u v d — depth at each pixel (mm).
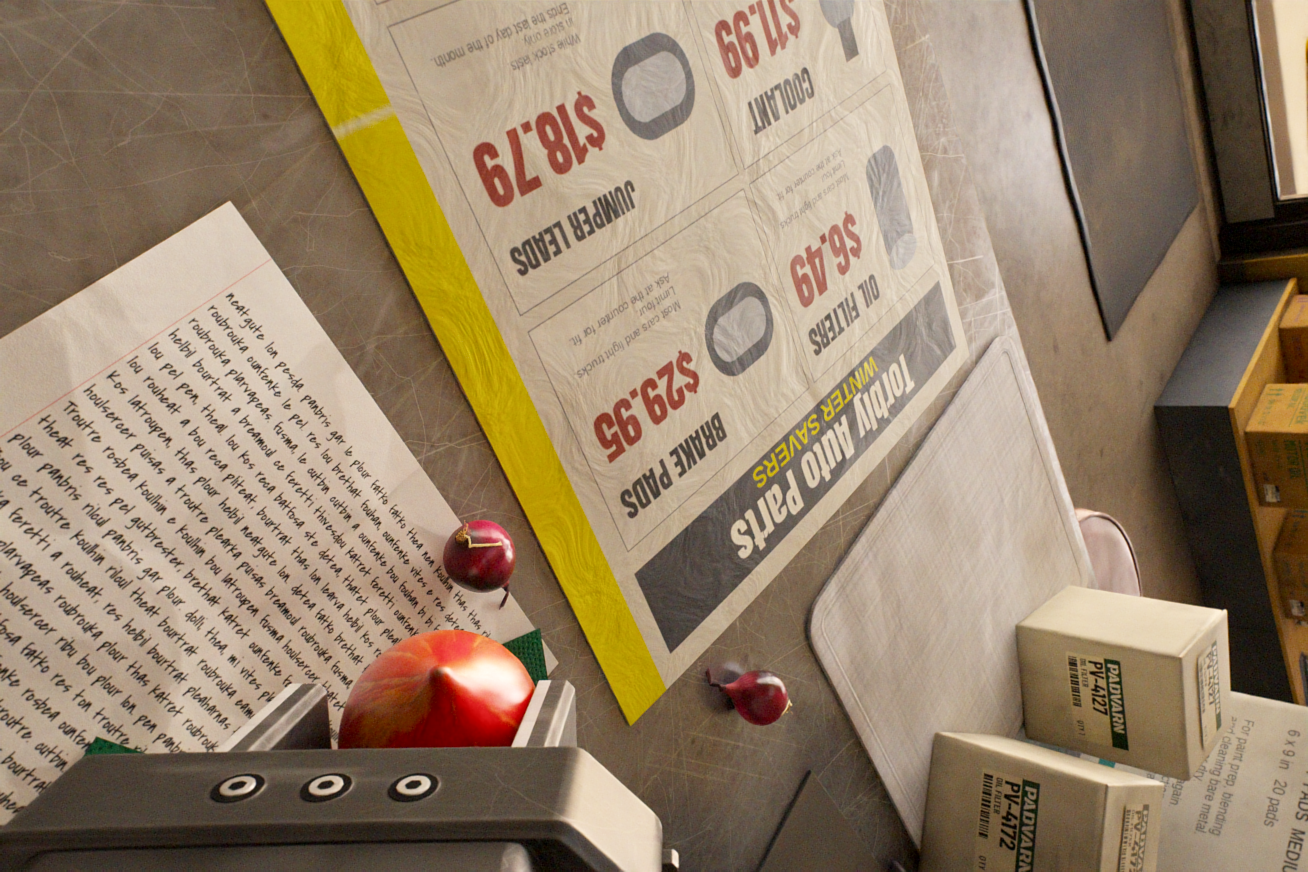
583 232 399
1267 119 3533
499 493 382
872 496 562
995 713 670
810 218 499
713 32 444
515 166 375
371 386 344
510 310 378
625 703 432
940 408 609
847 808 557
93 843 159
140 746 298
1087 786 545
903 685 588
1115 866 548
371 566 346
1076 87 2935
